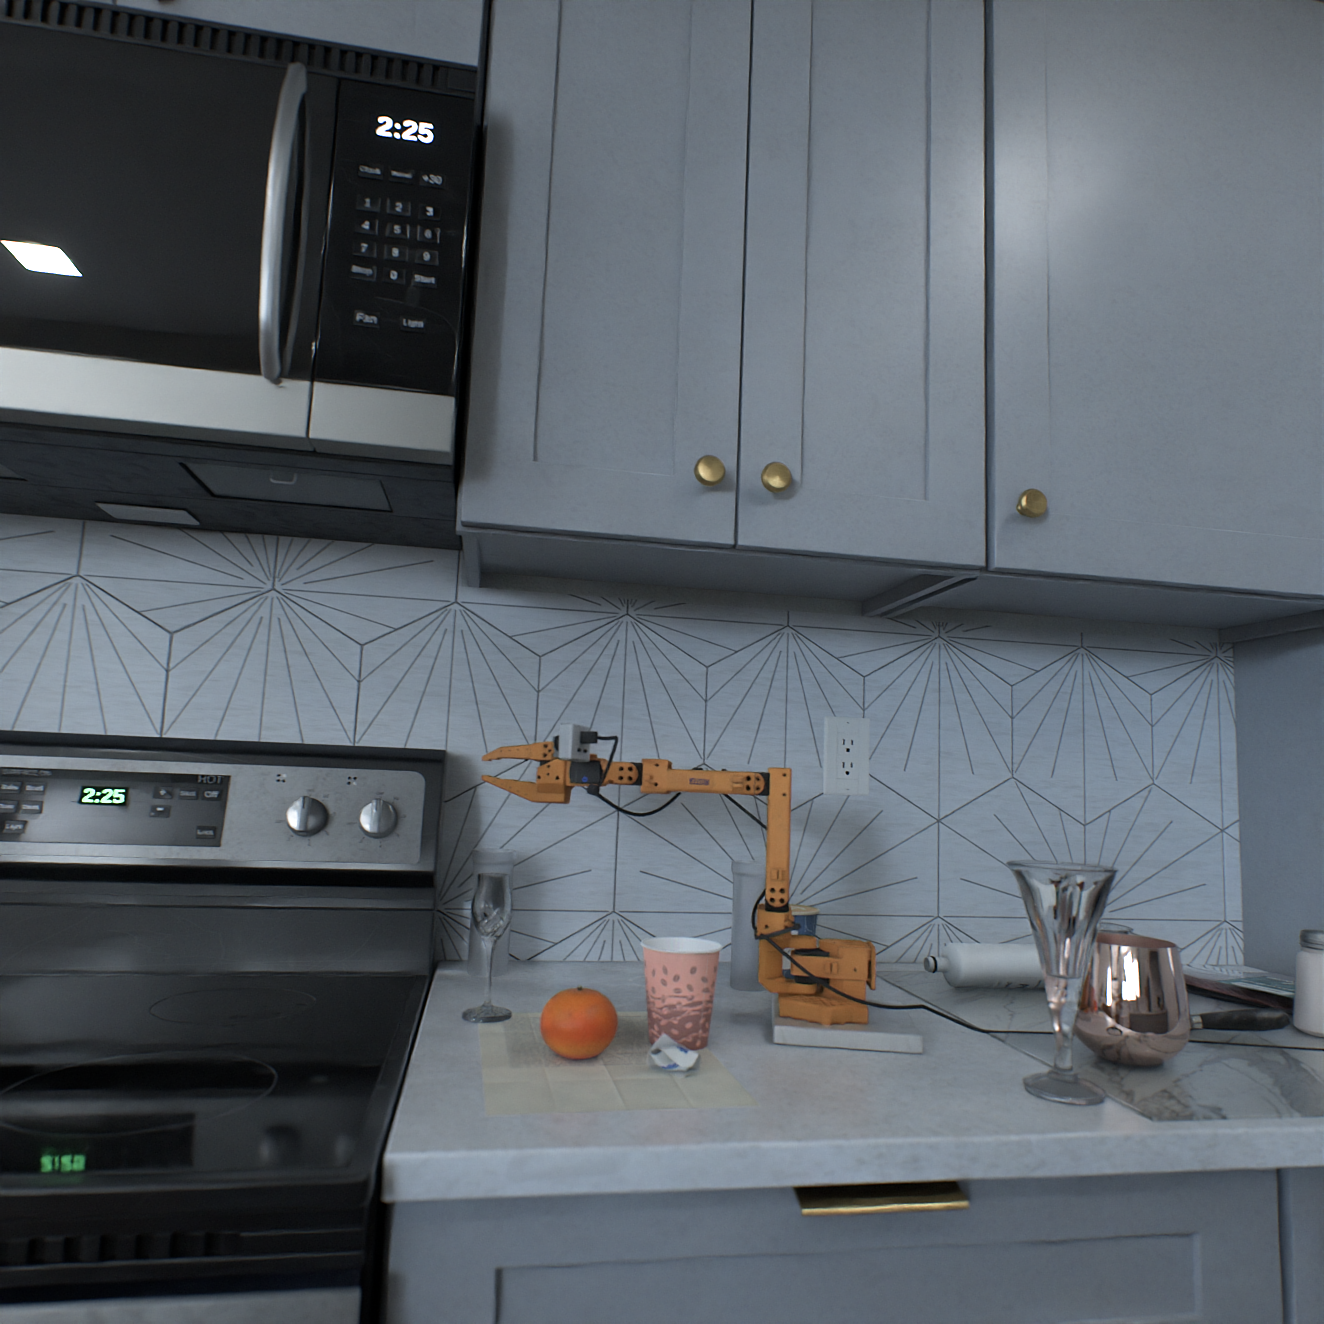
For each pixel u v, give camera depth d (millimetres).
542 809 1280
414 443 906
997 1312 692
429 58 955
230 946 1118
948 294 1112
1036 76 1169
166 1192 555
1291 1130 723
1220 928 1446
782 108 1099
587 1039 803
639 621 1335
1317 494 1183
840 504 1056
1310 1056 922
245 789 1125
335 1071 766
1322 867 1322
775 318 1067
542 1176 621
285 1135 630
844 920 1339
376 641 1265
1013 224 1139
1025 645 1440
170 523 1213
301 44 934
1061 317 1144
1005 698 1423
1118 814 1436
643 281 1050
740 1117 698
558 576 1306
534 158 1036
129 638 1210
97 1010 922
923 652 1408
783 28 1112
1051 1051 902
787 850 958
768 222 1079
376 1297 662
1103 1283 709
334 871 1119
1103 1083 808
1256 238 1210
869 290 1100
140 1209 552
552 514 995
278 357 881
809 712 1365
